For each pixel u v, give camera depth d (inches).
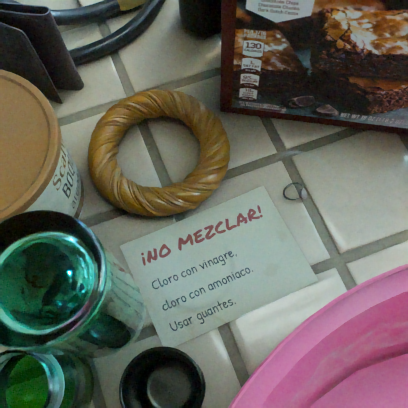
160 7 19.96
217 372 15.24
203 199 16.67
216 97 18.87
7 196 12.73
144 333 15.80
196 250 16.63
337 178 17.49
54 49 16.71
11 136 13.37
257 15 13.37
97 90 19.12
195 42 19.86
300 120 18.23
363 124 17.79
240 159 17.88
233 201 17.25
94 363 15.46
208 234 16.82
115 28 20.20
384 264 16.32
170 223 17.04
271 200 17.22
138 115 17.87
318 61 14.82
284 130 18.27
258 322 15.75
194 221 17.00
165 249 16.66
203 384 12.55
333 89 16.05
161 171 17.87
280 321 15.75
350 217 16.95
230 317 15.81
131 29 19.40
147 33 20.07
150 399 14.76
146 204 16.31
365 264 16.34
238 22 13.76
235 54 15.13
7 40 15.89
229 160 17.26
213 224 16.95
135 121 17.97
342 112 17.26
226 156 17.09
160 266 16.46
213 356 15.41
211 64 19.45
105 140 17.16
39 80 17.74
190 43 19.84
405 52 13.83
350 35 13.53
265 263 16.40
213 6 18.06
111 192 16.52
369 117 17.29
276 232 16.79
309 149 18.04
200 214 17.09
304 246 16.63
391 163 17.65
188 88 19.06
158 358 14.50
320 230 16.90
